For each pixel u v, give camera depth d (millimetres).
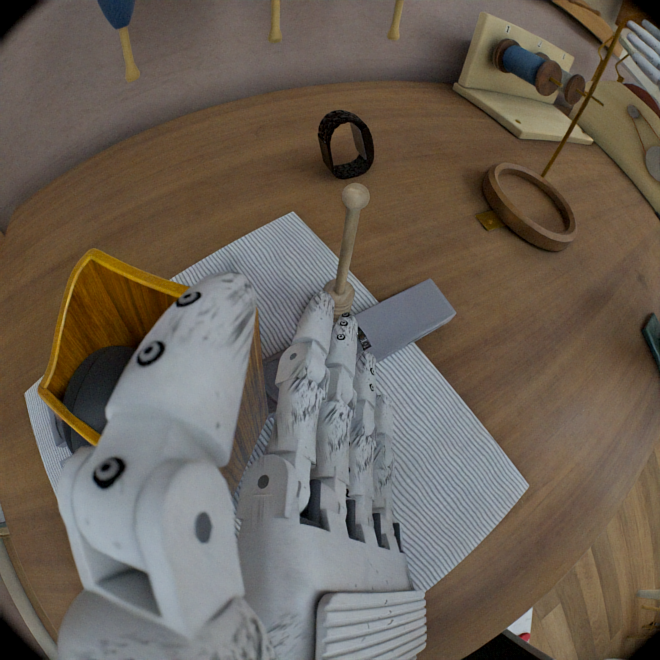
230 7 233
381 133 342
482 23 295
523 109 441
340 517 76
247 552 57
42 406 169
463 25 358
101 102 261
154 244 244
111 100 269
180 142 314
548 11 297
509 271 264
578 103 498
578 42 384
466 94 436
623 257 311
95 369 101
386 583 72
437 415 200
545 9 293
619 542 749
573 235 269
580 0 208
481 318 239
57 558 118
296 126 335
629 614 484
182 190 275
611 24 270
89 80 217
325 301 128
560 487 182
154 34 217
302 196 278
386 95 403
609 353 238
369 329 204
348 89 402
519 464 190
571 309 255
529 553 159
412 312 212
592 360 233
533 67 302
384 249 258
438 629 133
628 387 224
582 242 304
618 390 221
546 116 458
